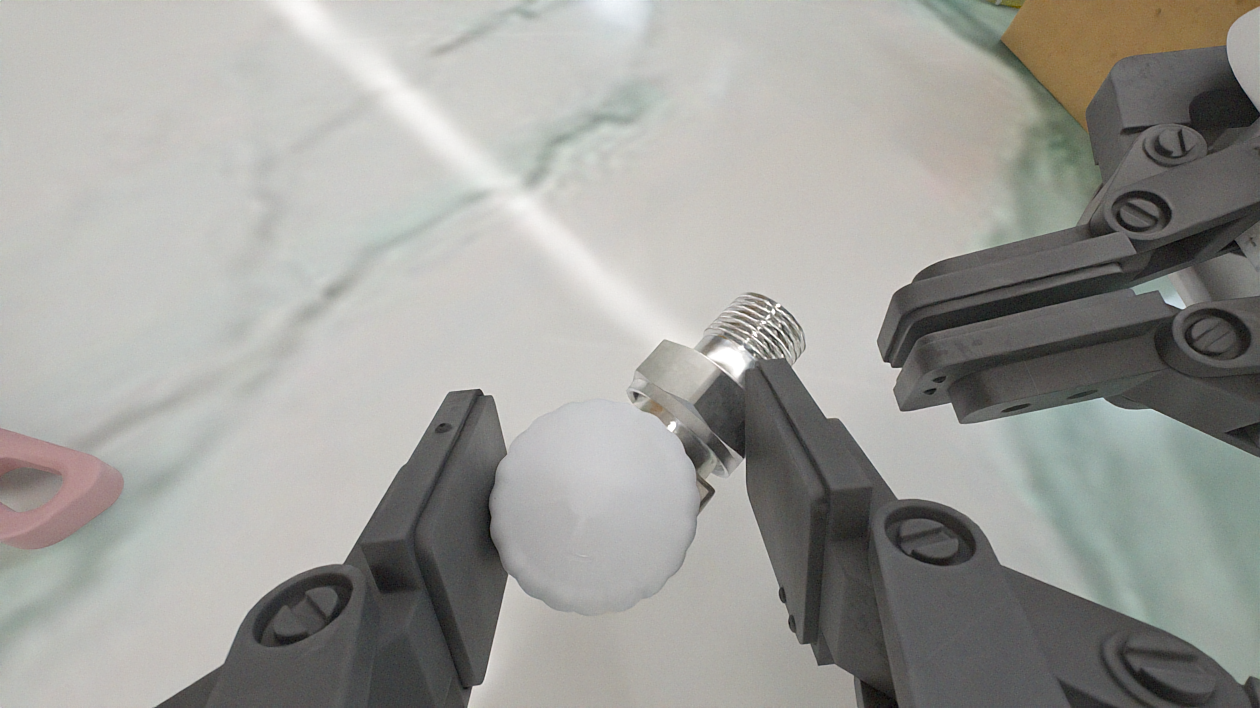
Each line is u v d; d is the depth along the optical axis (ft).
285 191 0.752
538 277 0.732
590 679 0.518
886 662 0.209
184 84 0.827
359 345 0.655
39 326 0.621
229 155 0.771
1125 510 0.667
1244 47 0.336
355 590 0.193
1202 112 0.385
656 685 0.522
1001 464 0.677
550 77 0.933
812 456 0.232
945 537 0.202
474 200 0.783
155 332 0.633
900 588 0.177
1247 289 0.388
